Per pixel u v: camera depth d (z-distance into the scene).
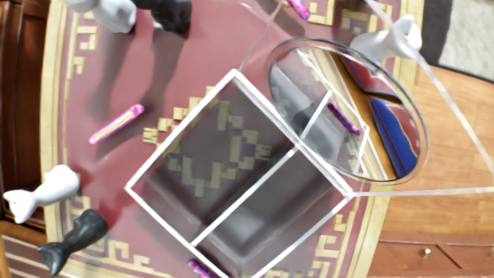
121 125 0.334
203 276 0.368
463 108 0.916
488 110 0.913
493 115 0.916
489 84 0.894
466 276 0.647
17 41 0.620
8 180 0.663
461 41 0.863
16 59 0.631
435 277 0.646
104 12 0.263
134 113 0.327
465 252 0.830
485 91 0.900
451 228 1.007
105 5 0.260
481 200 0.982
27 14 0.631
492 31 0.848
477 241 0.903
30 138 0.755
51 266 0.266
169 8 0.263
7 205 0.652
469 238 0.928
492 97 0.903
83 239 0.322
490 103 0.908
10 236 0.580
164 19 0.273
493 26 0.843
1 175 0.624
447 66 0.885
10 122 0.650
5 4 0.535
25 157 0.741
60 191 0.323
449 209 0.991
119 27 0.304
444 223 1.003
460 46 0.867
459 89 0.904
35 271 0.581
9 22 0.572
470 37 0.858
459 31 0.856
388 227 1.010
